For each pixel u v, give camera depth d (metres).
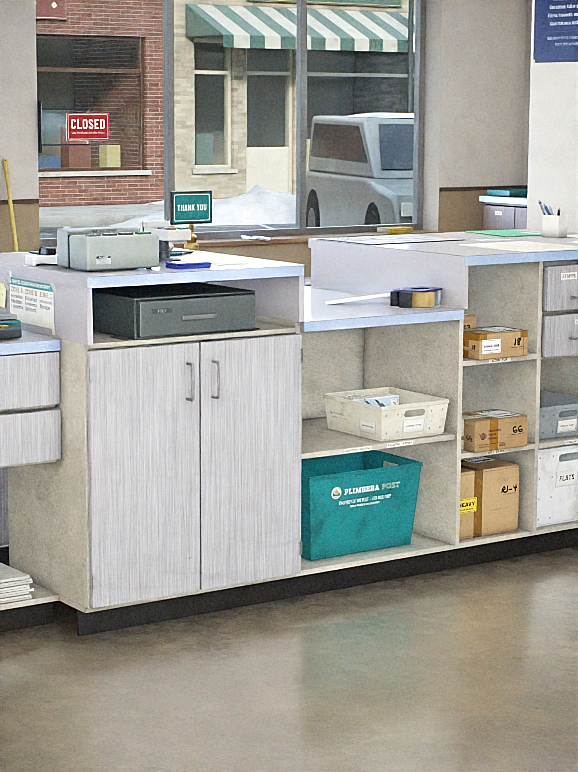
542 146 7.250
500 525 6.354
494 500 6.323
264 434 5.641
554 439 6.423
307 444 5.931
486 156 13.183
